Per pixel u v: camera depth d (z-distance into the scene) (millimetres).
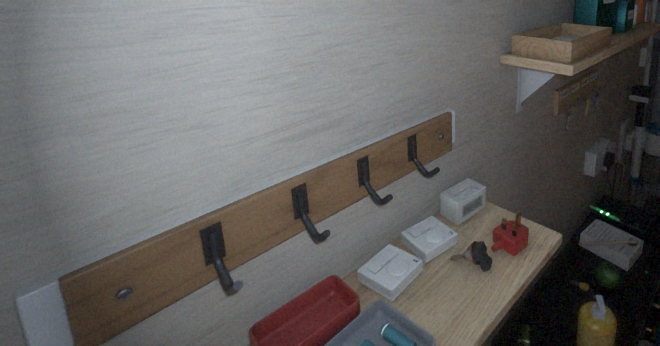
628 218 1332
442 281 540
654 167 1606
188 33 356
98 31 309
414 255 590
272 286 464
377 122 557
